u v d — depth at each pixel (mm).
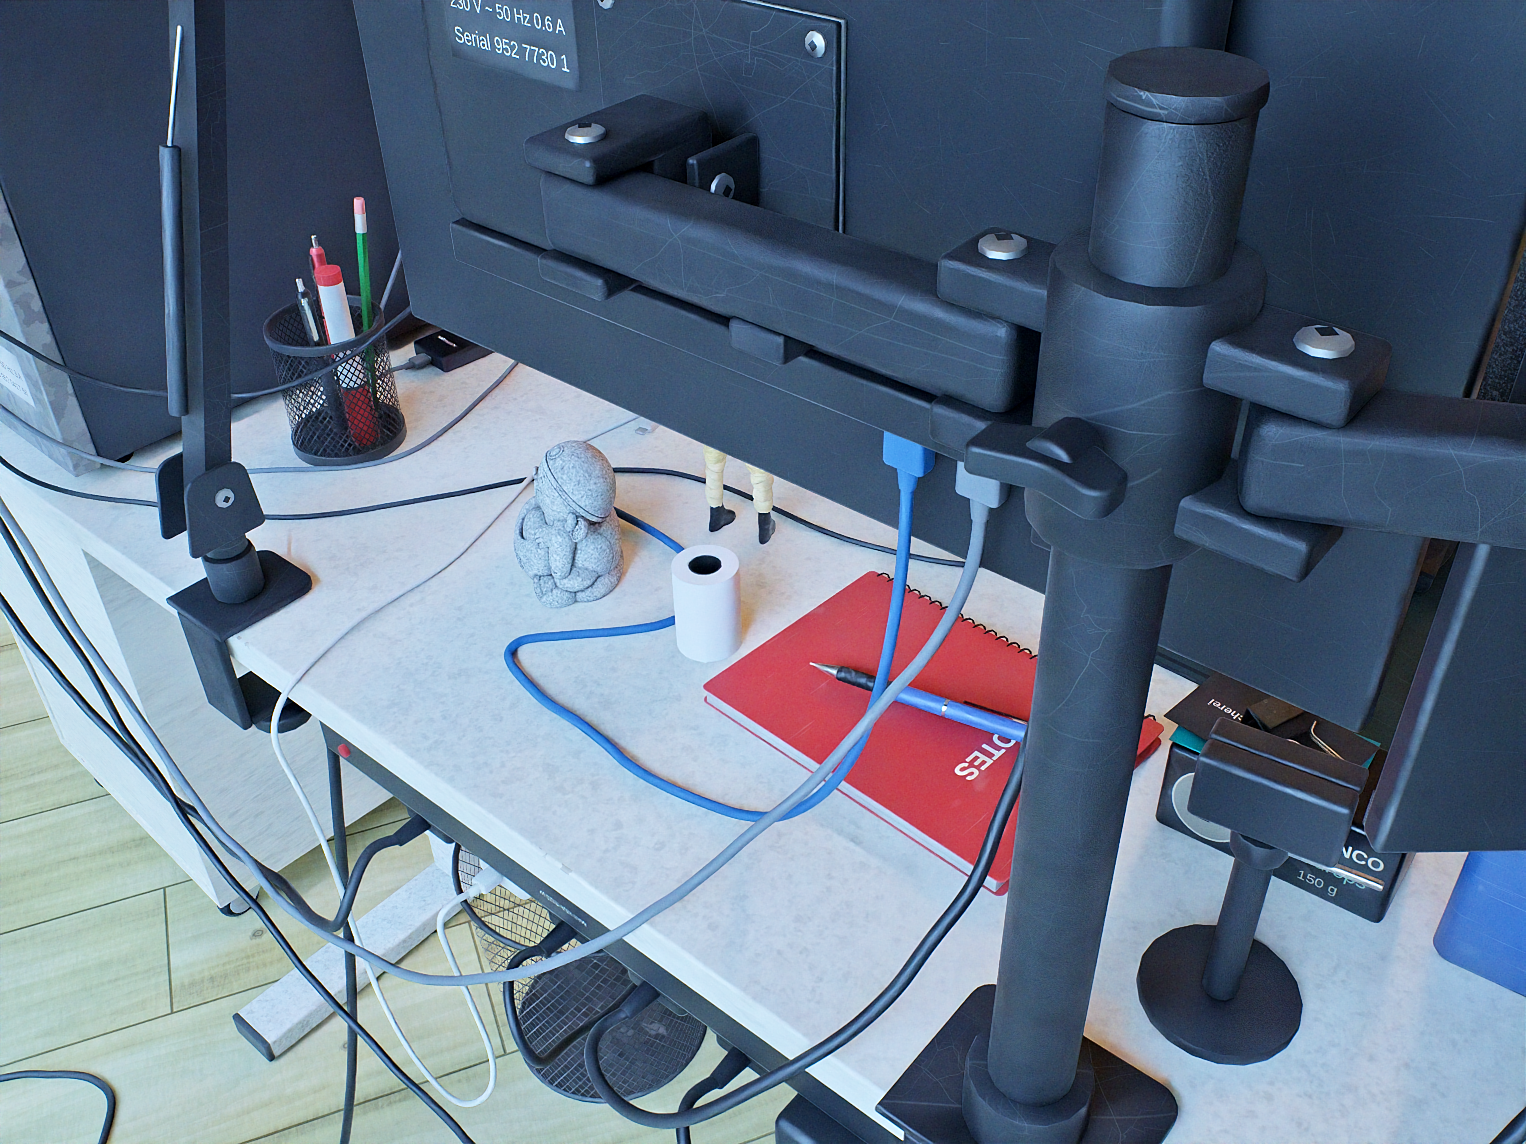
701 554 817
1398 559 461
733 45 493
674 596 814
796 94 485
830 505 956
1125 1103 585
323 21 986
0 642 2082
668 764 761
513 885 793
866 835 717
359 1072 1491
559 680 818
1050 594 415
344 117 1027
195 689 1436
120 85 899
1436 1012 627
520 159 610
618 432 1038
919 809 715
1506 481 331
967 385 398
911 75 458
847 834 718
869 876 696
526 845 720
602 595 876
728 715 788
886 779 732
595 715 794
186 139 742
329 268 950
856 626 833
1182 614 531
